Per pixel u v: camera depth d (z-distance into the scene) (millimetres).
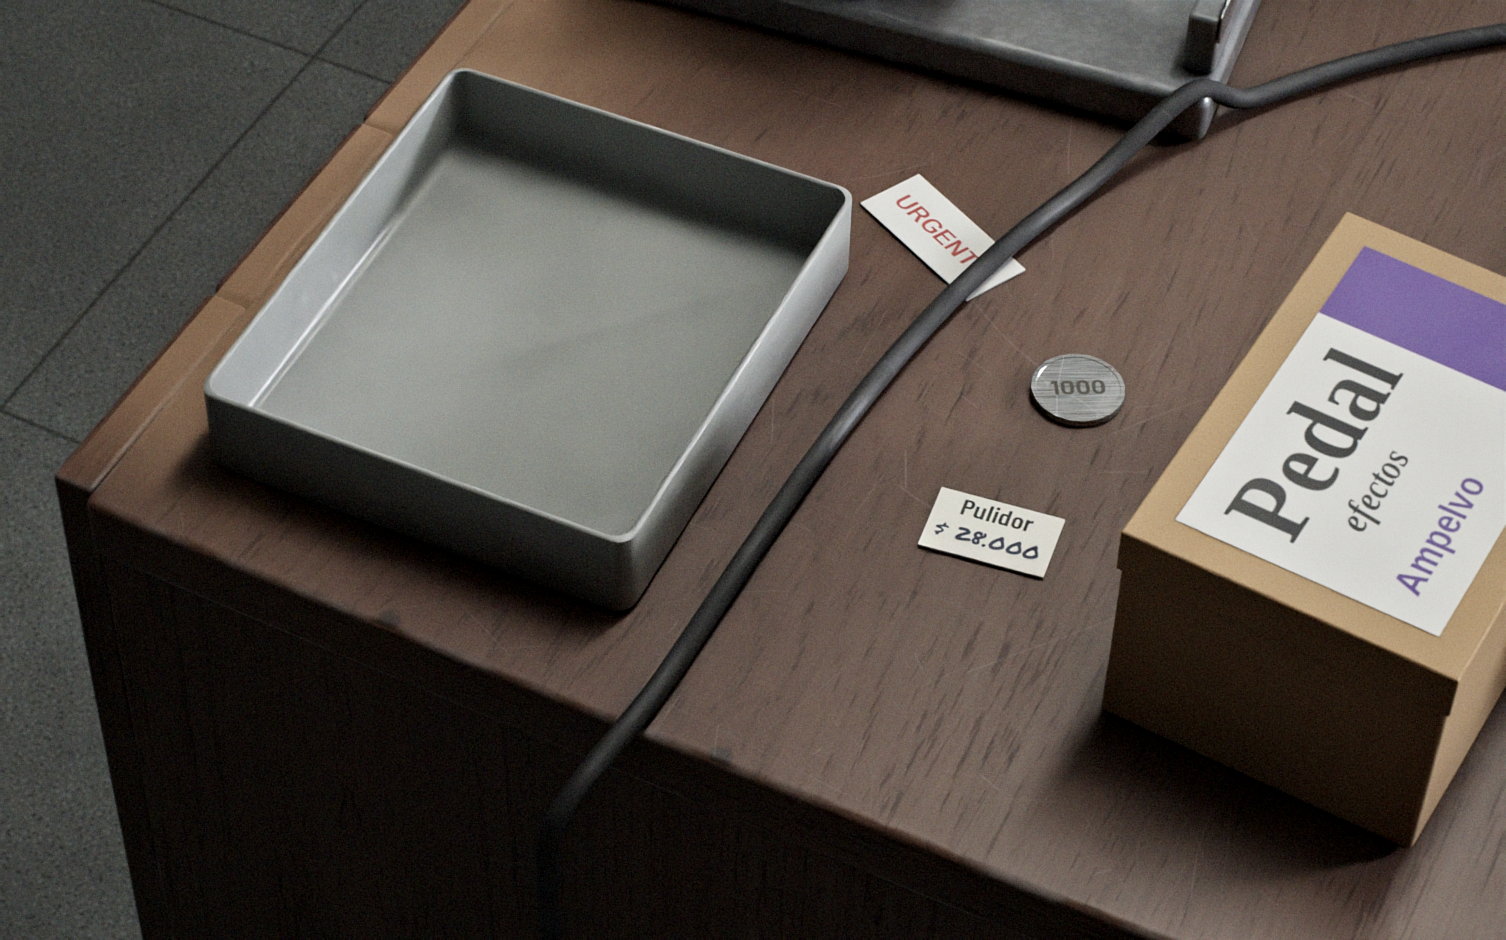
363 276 1013
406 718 961
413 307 1004
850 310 1013
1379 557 857
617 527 949
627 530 948
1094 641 930
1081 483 969
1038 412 987
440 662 927
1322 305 917
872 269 1025
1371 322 913
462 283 1012
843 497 963
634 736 903
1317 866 881
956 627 933
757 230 1028
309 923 1064
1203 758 904
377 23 2564
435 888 1014
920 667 923
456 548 942
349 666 956
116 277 2377
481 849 988
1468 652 837
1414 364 903
